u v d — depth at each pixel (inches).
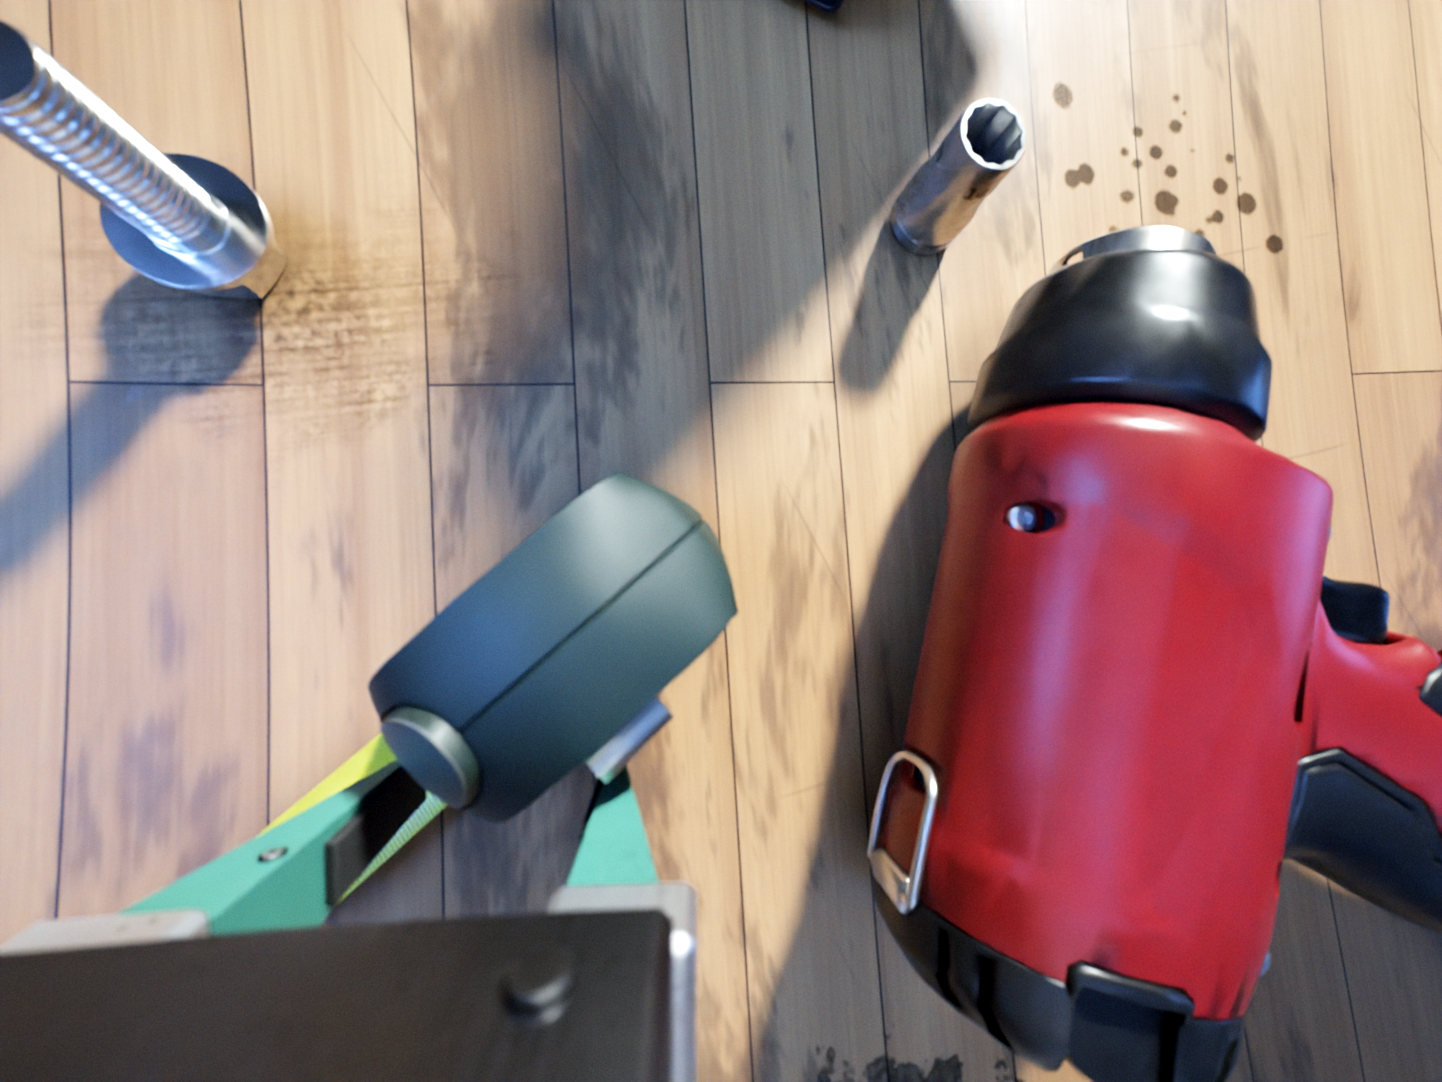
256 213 5.54
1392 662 5.50
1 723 5.46
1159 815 4.44
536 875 6.11
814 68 7.34
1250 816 4.55
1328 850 5.39
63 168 4.39
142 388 5.82
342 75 6.36
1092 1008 4.36
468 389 6.34
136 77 6.03
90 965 2.20
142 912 3.12
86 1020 1.98
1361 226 8.64
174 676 5.69
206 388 5.91
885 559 7.03
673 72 7.01
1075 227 7.84
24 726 5.48
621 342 6.67
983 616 5.20
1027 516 5.26
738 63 7.16
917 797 5.40
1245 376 4.89
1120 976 4.28
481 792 3.86
